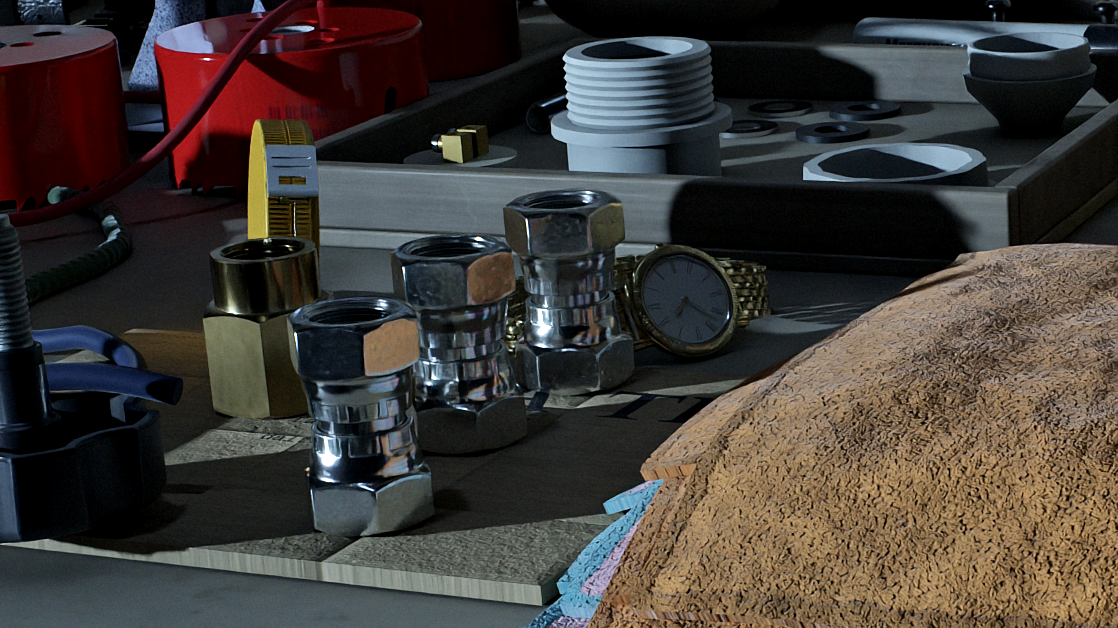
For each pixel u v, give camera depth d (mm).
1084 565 450
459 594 503
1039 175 710
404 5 974
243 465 569
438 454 570
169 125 830
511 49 1006
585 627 481
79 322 697
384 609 501
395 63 827
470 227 743
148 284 730
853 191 703
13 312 525
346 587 512
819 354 525
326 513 523
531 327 604
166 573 523
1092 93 867
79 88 822
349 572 511
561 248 594
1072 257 574
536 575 502
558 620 485
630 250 729
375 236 754
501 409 569
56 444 532
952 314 539
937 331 528
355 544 521
